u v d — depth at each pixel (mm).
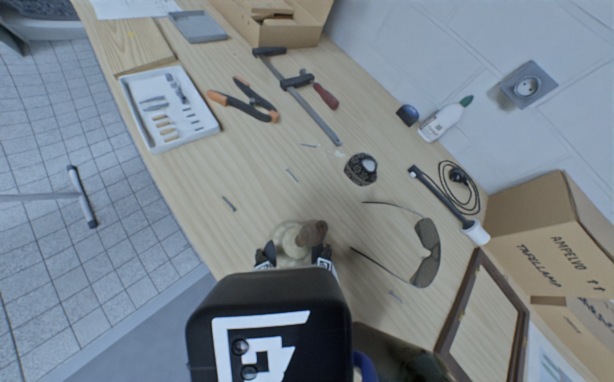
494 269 393
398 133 538
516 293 404
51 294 526
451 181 504
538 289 383
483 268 403
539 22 323
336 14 638
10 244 542
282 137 375
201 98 329
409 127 579
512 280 421
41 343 475
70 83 895
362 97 562
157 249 738
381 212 374
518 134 448
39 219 600
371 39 601
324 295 53
